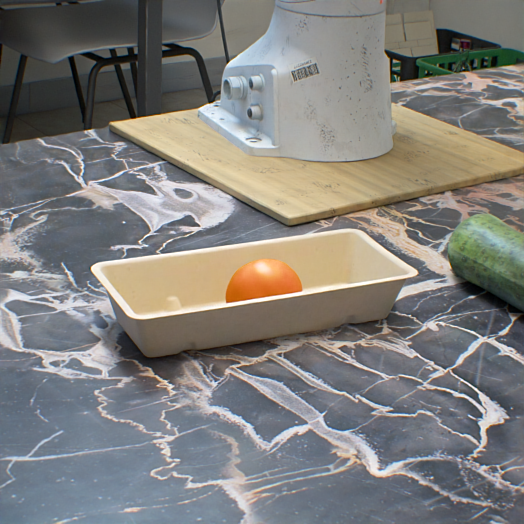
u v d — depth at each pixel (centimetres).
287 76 120.7
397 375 83.7
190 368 83.6
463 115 142.8
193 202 113.0
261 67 123.9
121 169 120.8
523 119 142.4
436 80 157.2
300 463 73.1
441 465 73.3
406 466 73.1
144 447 74.1
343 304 88.8
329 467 72.8
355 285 87.5
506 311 93.7
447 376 83.8
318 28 118.8
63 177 118.1
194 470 72.0
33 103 384.4
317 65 120.0
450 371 84.4
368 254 95.1
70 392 79.9
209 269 92.6
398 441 75.7
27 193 113.7
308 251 95.8
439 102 147.5
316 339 88.3
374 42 121.1
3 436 74.5
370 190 115.0
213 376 82.7
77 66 390.5
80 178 118.0
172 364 84.0
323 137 121.7
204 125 132.1
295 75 120.5
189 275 92.0
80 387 80.6
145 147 126.4
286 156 122.8
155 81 269.1
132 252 101.7
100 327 88.8
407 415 78.7
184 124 132.2
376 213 112.1
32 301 92.3
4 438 74.3
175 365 83.9
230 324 85.5
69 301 92.6
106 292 94.3
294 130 121.9
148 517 67.4
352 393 81.2
